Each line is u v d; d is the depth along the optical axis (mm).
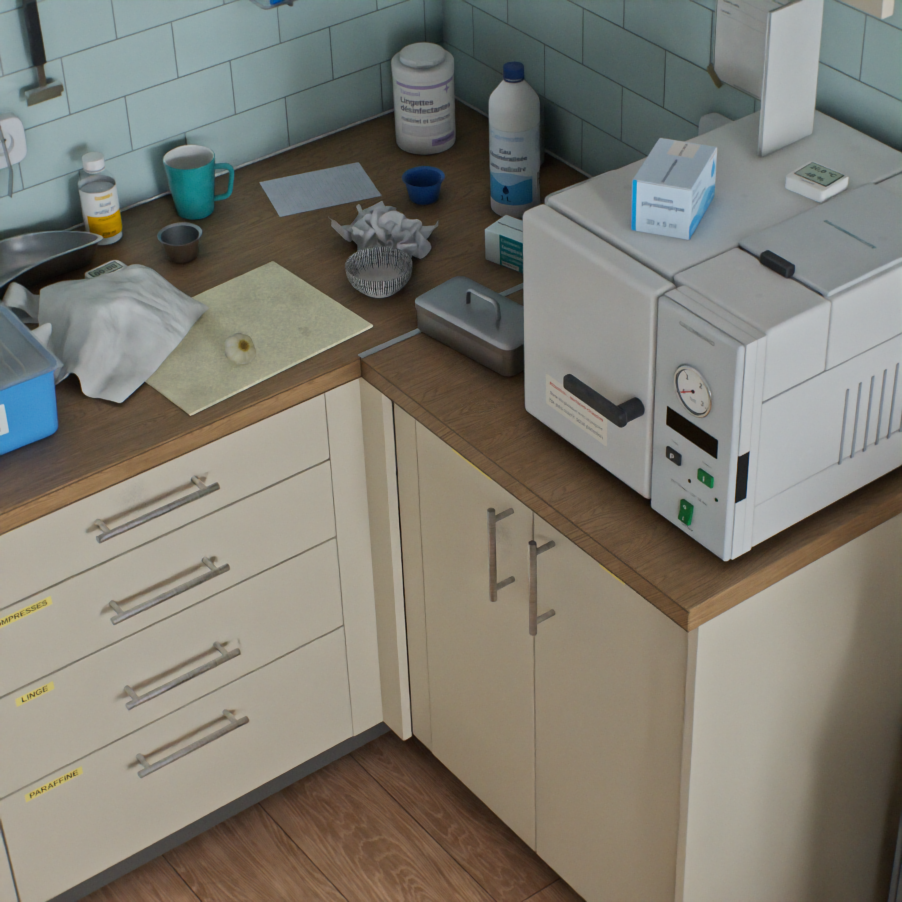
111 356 2990
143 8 3221
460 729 3322
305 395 2982
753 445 2497
